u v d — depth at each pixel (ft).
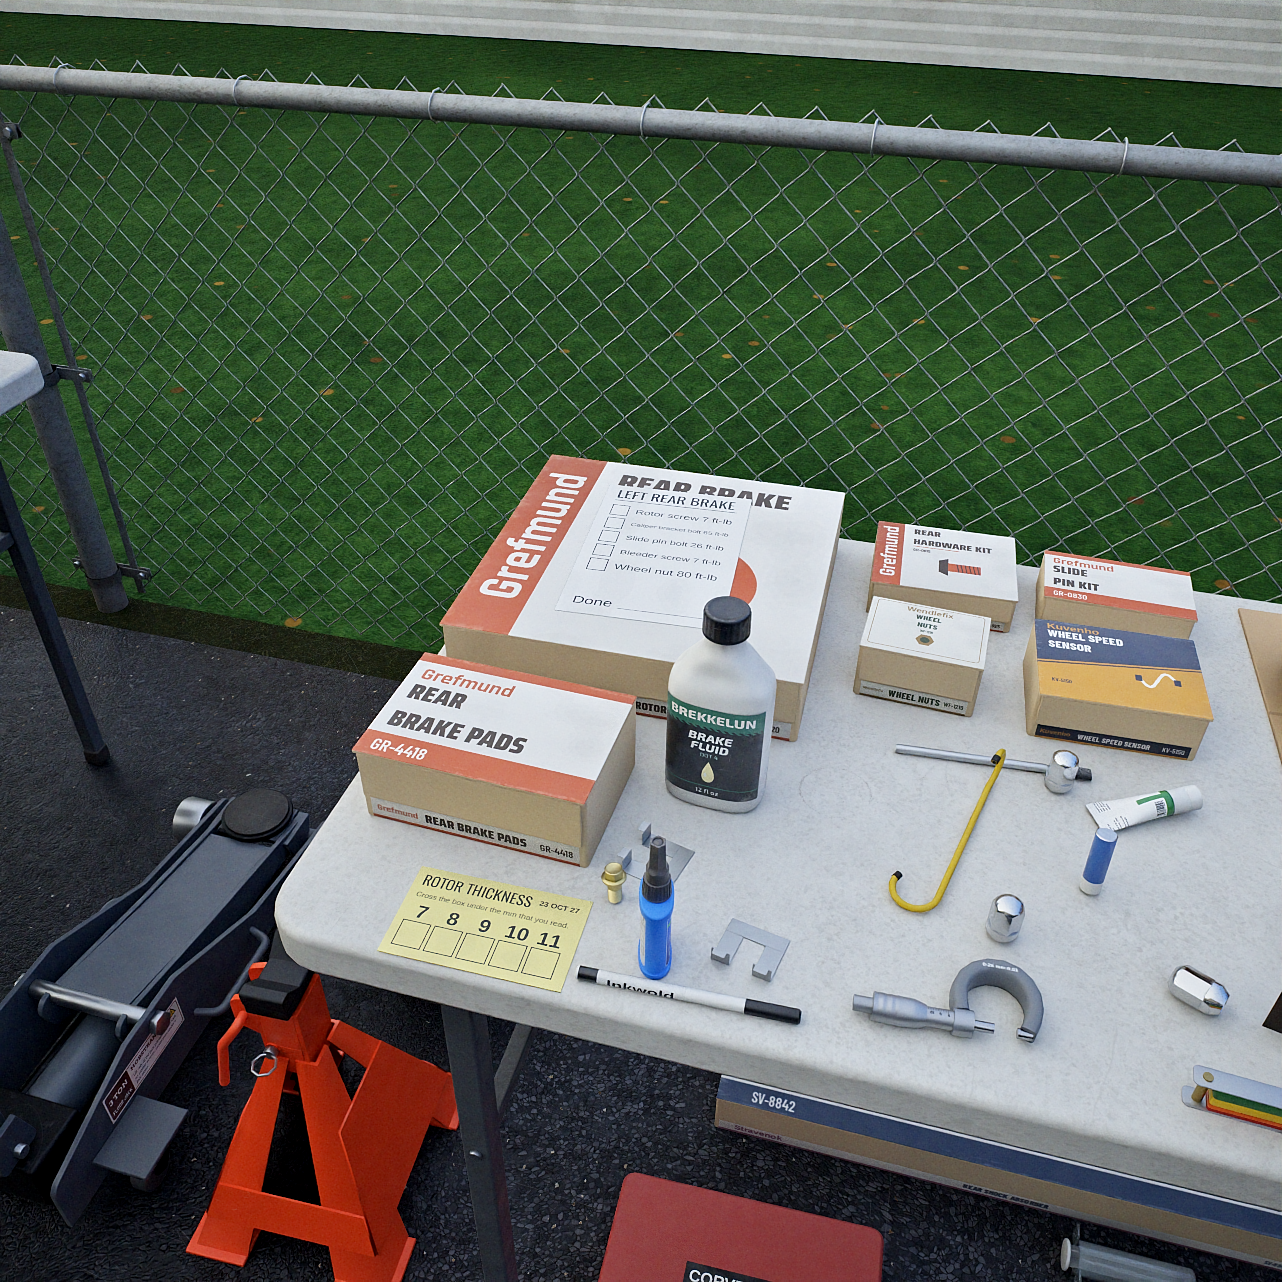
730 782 2.722
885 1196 4.480
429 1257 4.280
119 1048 4.403
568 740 2.668
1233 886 2.621
